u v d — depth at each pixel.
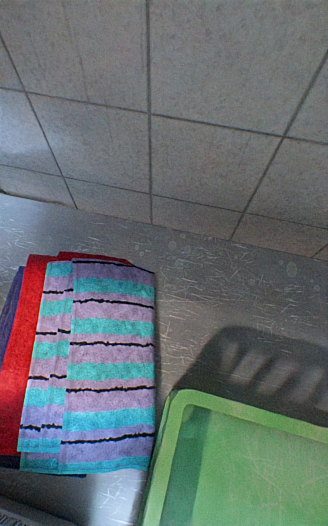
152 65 0.282
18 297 0.404
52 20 0.266
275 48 0.245
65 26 0.268
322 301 0.431
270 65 0.258
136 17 0.248
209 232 0.543
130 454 0.341
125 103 0.329
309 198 0.400
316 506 0.335
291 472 0.346
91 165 0.443
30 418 0.329
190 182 0.426
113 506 0.345
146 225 0.476
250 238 0.529
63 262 0.396
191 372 0.397
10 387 0.356
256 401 0.384
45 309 0.374
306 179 0.370
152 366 0.380
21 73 0.324
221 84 0.284
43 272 0.406
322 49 0.238
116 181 0.466
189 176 0.415
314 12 0.218
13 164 0.489
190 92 0.299
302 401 0.384
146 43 0.266
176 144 0.366
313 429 0.257
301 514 0.332
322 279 0.443
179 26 0.247
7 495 0.349
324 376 0.395
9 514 0.305
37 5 0.257
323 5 0.213
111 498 0.348
